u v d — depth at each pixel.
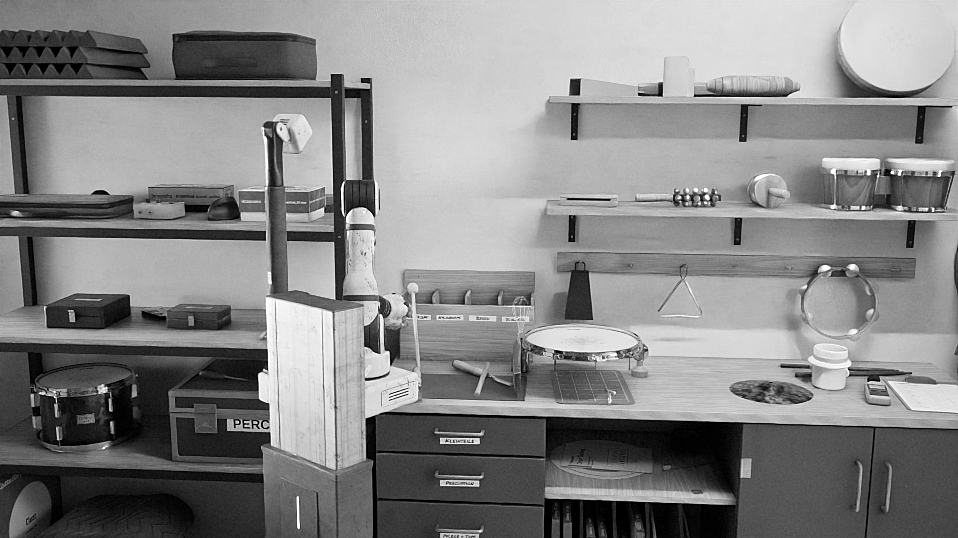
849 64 2.990
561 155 3.262
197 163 3.361
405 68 3.249
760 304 3.302
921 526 2.760
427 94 3.259
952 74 3.122
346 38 3.246
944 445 2.713
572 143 3.252
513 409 2.783
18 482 3.293
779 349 3.325
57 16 3.305
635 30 3.171
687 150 3.228
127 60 3.105
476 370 3.073
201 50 2.885
